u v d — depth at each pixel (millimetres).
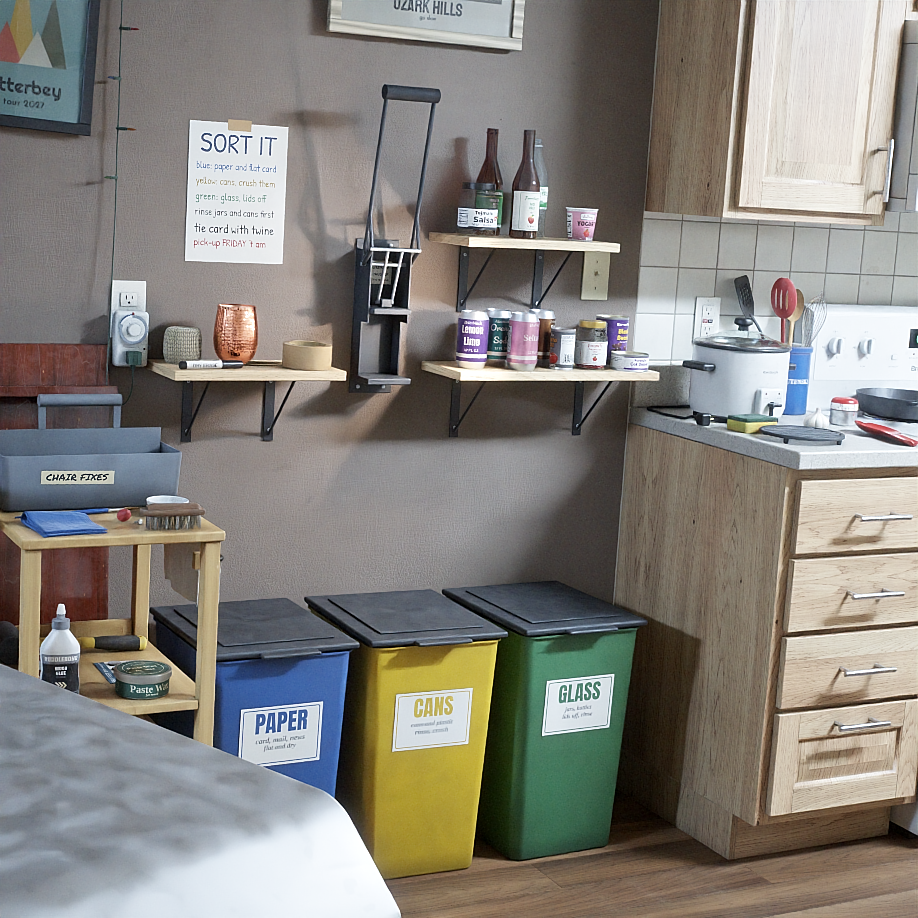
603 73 3801
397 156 3606
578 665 3561
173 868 1109
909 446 3612
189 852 1127
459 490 3815
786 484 3475
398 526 3760
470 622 3485
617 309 3925
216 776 1255
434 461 3773
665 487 3858
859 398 4080
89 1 3229
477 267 3739
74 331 3353
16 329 3300
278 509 3620
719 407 3785
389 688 3364
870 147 3772
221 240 3458
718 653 3691
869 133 3766
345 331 3620
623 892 3471
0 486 2943
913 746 3739
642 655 3956
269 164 3477
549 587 3830
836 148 3731
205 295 3464
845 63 3702
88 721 1359
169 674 2949
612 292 3911
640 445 3946
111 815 1168
